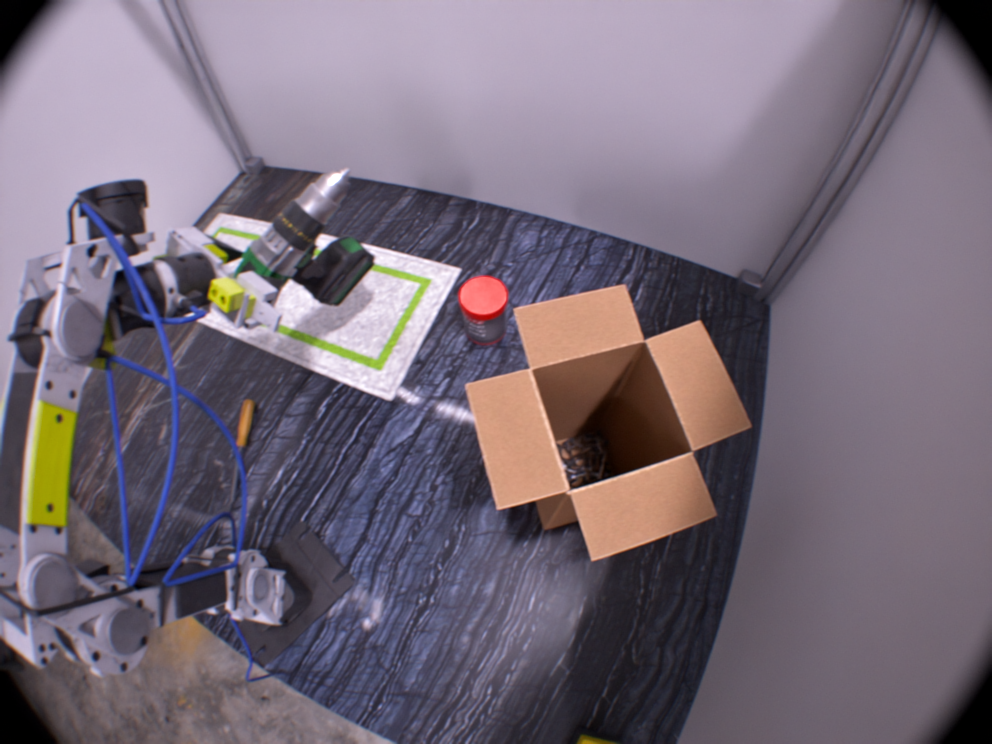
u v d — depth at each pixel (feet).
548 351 1.409
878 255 1.326
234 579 1.318
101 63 1.665
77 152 1.842
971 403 0.699
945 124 0.819
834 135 1.526
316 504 2.108
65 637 0.625
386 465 2.193
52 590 0.560
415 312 2.582
